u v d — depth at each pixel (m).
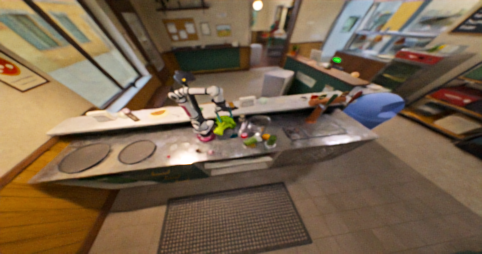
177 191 1.558
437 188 1.464
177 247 1.168
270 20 7.588
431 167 1.659
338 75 1.707
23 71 1.001
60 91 1.214
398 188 1.481
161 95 2.731
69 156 1.058
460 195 1.401
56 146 1.109
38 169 0.982
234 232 1.233
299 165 1.758
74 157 1.048
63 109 1.209
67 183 1.097
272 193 1.490
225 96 3.392
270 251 1.129
